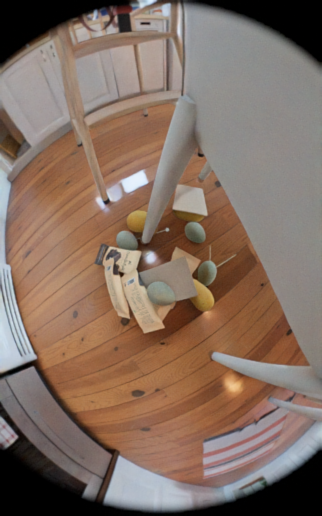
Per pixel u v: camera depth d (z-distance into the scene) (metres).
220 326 0.414
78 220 0.508
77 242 0.487
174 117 0.106
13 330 0.318
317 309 0.052
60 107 0.455
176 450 0.253
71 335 0.409
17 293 0.439
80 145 0.628
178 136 0.120
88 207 0.520
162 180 0.191
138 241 0.482
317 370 0.052
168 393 0.360
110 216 0.506
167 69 0.531
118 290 0.378
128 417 0.325
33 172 0.623
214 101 0.059
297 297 0.072
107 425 0.304
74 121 0.400
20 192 0.588
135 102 0.238
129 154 0.585
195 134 0.112
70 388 0.349
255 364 0.192
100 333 0.414
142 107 0.244
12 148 0.478
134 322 0.423
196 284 0.385
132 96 0.725
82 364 0.383
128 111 0.238
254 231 0.100
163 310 0.382
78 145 0.621
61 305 0.434
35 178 0.602
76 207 0.523
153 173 0.549
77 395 0.342
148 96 0.250
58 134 0.674
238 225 0.491
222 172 0.104
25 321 0.410
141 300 0.364
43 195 0.556
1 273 0.375
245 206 0.097
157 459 0.225
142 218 0.435
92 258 0.472
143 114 0.676
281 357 0.362
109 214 0.508
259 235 0.095
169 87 0.720
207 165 0.433
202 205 0.433
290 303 0.083
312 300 0.056
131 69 0.436
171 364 0.389
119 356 0.396
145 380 0.374
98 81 0.431
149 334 0.414
